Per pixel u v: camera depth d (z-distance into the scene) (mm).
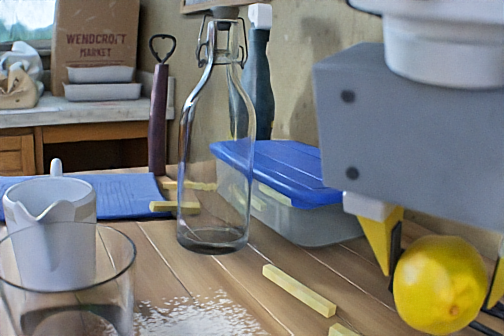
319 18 647
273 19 760
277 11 746
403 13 118
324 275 372
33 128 1060
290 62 726
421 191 166
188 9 1063
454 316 173
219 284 346
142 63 1520
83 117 1098
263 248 419
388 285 358
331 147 188
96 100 1273
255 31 624
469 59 122
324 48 645
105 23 1375
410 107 152
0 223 407
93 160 1741
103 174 576
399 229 215
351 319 306
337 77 168
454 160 149
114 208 463
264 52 639
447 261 183
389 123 162
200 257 390
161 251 394
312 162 500
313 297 320
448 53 125
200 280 349
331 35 627
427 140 154
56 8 1340
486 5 101
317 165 487
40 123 1038
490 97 128
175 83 1223
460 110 139
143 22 1494
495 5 100
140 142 1485
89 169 1742
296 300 330
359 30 574
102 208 461
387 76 153
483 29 116
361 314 313
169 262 375
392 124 161
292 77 725
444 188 157
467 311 175
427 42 129
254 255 403
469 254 186
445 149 150
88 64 1386
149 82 1383
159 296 319
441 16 110
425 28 127
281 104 761
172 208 475
